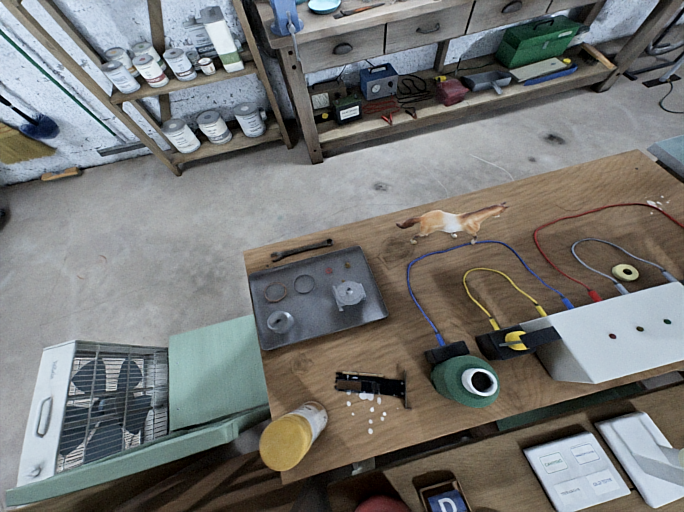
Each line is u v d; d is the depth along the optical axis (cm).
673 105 204.1
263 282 72.4
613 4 216.7
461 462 58.2
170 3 150.1
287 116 228.0
